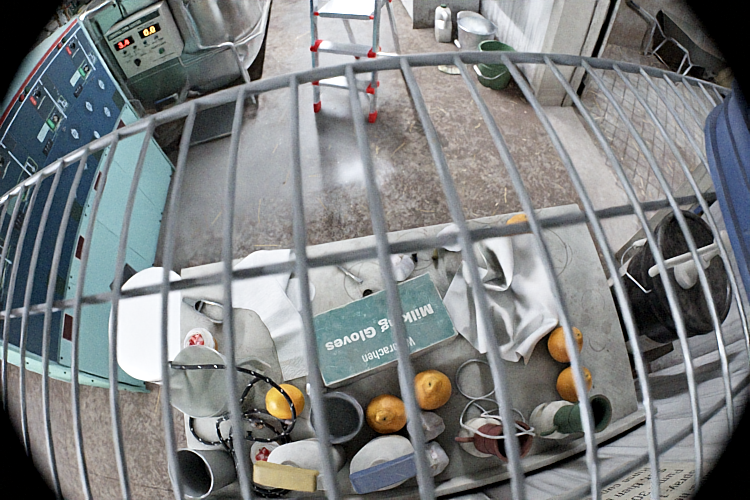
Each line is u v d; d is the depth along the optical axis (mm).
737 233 115
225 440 585
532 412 579
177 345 863
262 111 2175
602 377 596
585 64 180
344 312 613
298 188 146
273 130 2089
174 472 100
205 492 475
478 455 491
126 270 996
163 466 1300
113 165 1362
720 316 522
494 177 1854
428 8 2331
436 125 2026
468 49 2206
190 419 602
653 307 635
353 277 712
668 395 619
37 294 829
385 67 182
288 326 678
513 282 680
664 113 2093
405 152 1949
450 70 2219
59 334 919
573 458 494
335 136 2029
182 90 1934
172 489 1250
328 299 704
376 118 2072
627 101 2129
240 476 100
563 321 118
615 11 1301
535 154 1912
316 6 1612
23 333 124
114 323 126
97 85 1156
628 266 776
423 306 610
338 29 2562
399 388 626
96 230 1233
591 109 2077
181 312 706
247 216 1839
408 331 594
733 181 121
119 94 1351
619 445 444
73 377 115
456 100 2114
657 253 125
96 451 1300
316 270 730
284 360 653
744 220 112
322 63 2354
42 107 811
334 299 703
